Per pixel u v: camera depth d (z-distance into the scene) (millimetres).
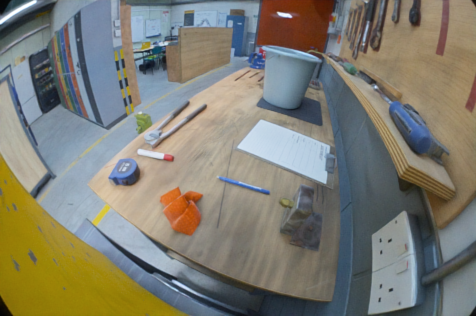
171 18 6044
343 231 394
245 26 5354
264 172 472
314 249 309
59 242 86
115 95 1880
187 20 5975
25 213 50
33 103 1813
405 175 106
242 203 392
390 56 280
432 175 92
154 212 343
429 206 135
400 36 215
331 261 291
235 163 487
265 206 391
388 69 297
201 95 816
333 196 427
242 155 514
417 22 130
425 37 123
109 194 351
